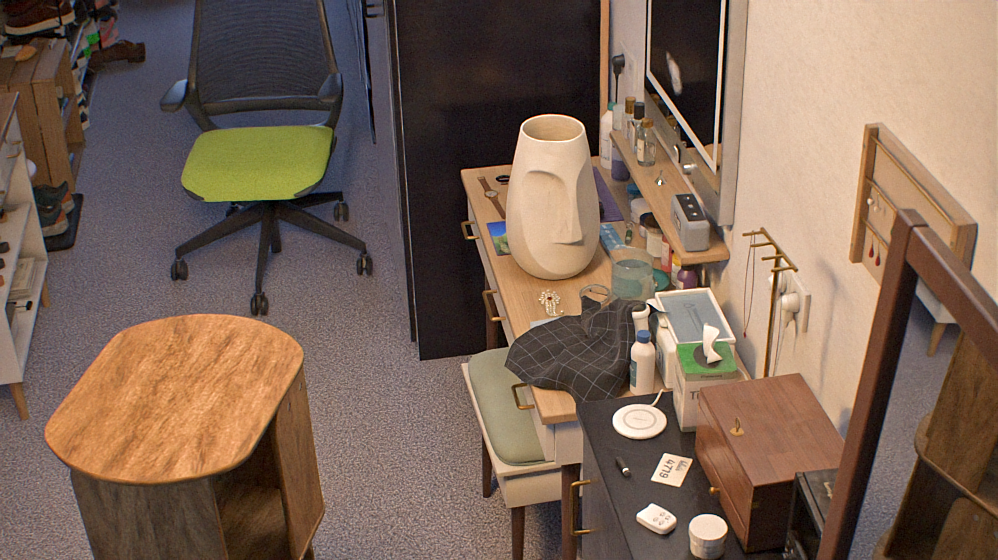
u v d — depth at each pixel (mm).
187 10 6773
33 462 3704
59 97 5195
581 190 2925
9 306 3956
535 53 3592
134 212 4927
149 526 2172
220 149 4268
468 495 3588
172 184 5108
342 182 5084
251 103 4473
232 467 2067
